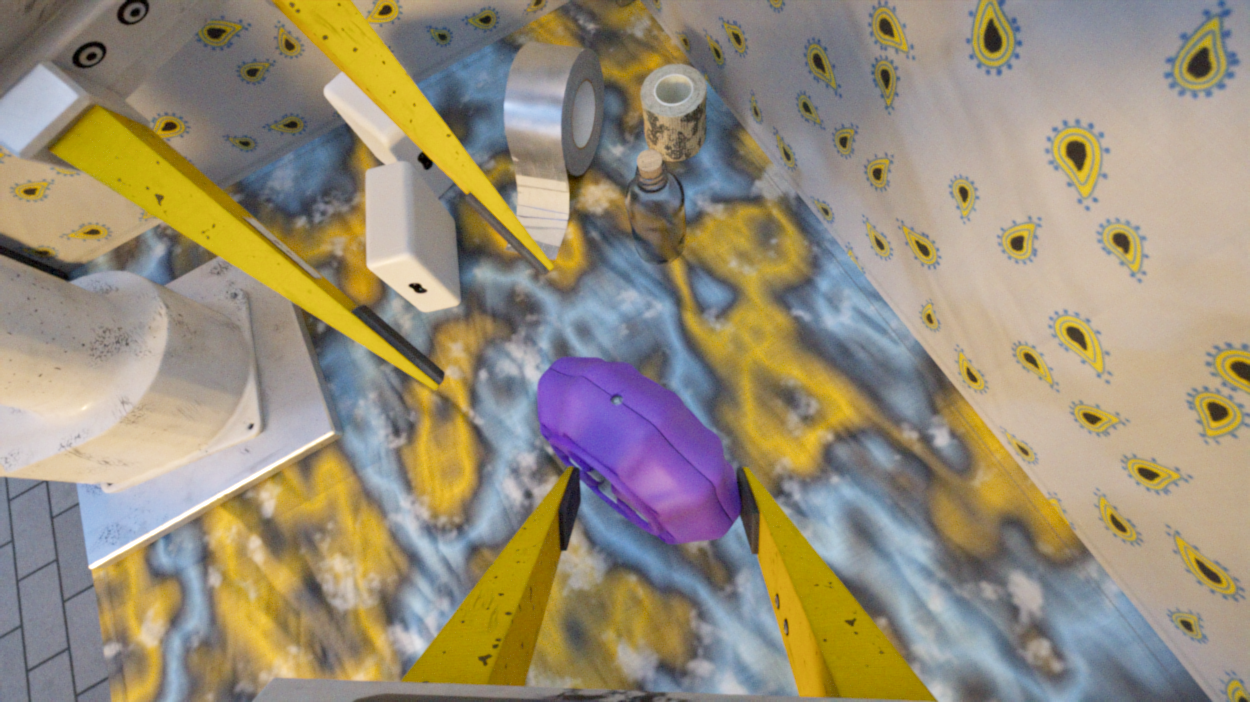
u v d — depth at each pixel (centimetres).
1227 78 15.4
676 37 47.0
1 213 43.1
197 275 45.8
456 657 9.8
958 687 30.6
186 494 39.7
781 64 34.8
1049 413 28.9
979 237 27.0
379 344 15.6
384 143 39.1
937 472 34.1
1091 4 17.5
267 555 38.8
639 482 15.9
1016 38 20.3
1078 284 23.2
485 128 48.0
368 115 39.4
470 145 47.6
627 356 39.5
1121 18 17.0
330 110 48.9
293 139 49.5
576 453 16.8
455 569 36.6
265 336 42.9
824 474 35.1
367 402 41.4
